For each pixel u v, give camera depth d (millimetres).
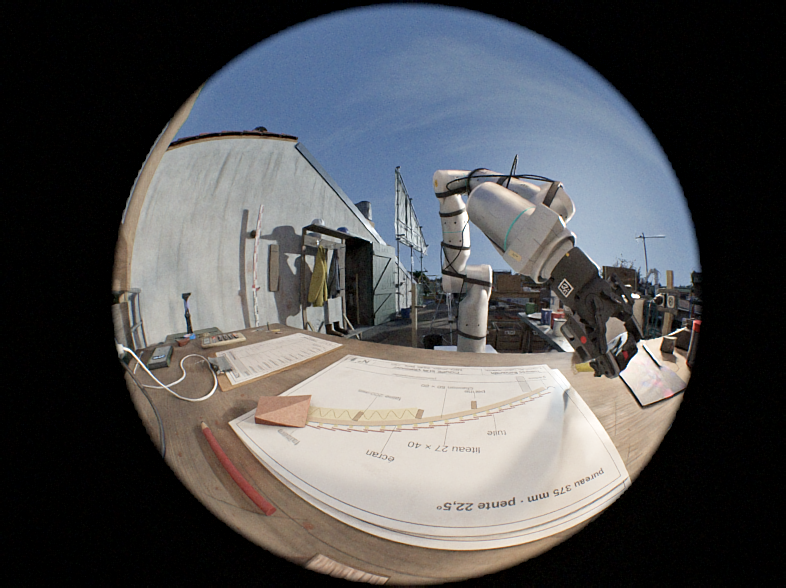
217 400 131
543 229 169
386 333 3609
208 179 811
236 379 198
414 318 1691
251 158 1245
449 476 95
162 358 107
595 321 136
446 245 673
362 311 4366
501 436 133
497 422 157
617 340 119
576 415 119
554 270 182
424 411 196
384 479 95
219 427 88
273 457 89
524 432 129
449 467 106
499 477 82
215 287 1179
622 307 117
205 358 226
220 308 1237
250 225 1525
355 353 403
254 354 315
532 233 183
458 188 552
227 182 1068
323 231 2412
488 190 260
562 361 270
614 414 80
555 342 615
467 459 112
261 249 1725
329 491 72
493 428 149
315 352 381
